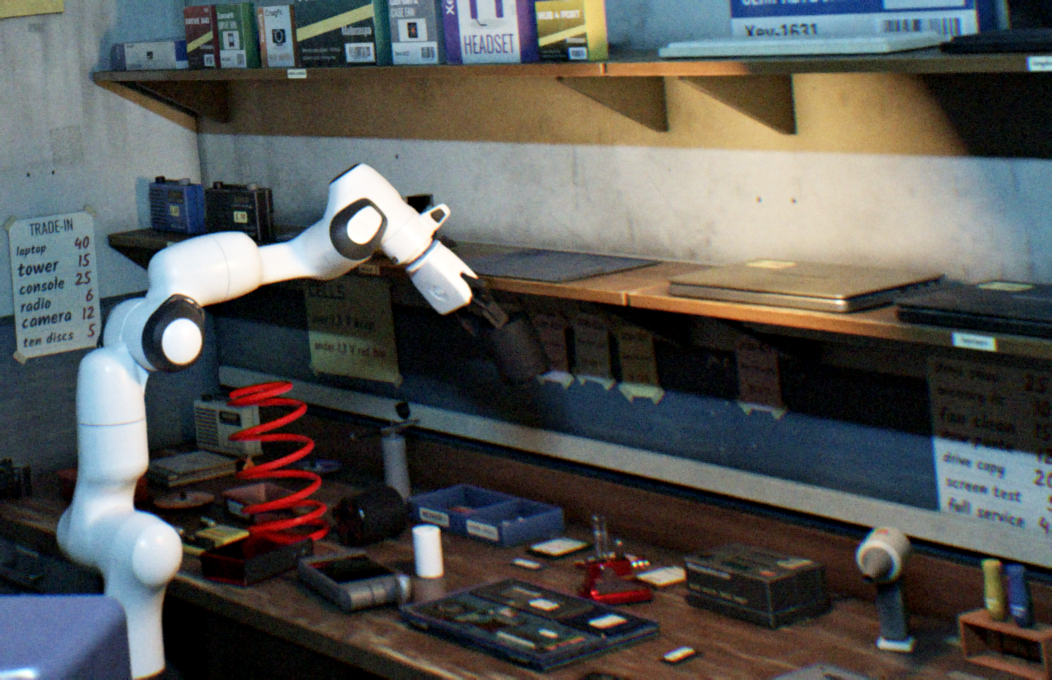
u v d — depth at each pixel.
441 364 4.224
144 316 3.395
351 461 4.468
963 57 2.823
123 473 3.364
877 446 3.344
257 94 4.687
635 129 3.715
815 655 3.137
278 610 3.544
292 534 3.815
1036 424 3.103
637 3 3.685
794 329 3.133
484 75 3.619
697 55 3.281
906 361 3.283
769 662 3.121
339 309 4.491
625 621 3.278
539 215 3.943
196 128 4.909
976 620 3.053
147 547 3.299
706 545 3.634
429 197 4.097
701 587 3.375
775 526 3.501
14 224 4.651
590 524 3.868
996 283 3.055
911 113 3.232
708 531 3.626
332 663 3.758
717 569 3.342
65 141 4.729
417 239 3.632
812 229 3.409
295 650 3.845
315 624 3.454
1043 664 2.972
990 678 3.006
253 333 4.782
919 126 3.223
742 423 3.571
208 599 3.695
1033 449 3.112
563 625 3.305
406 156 4.260
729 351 3.580
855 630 3.232
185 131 4.892
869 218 3.314
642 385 3.753
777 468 3.517
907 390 3.287
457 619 3.371
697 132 3.595
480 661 3.215
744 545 3.444
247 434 3.944
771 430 3.520
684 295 3.292
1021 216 3.094
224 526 3.994
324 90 4.475
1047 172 3.053
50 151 4.708
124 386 3.371
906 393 3.289
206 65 4.423
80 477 3.393
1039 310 2.837
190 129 4.899
